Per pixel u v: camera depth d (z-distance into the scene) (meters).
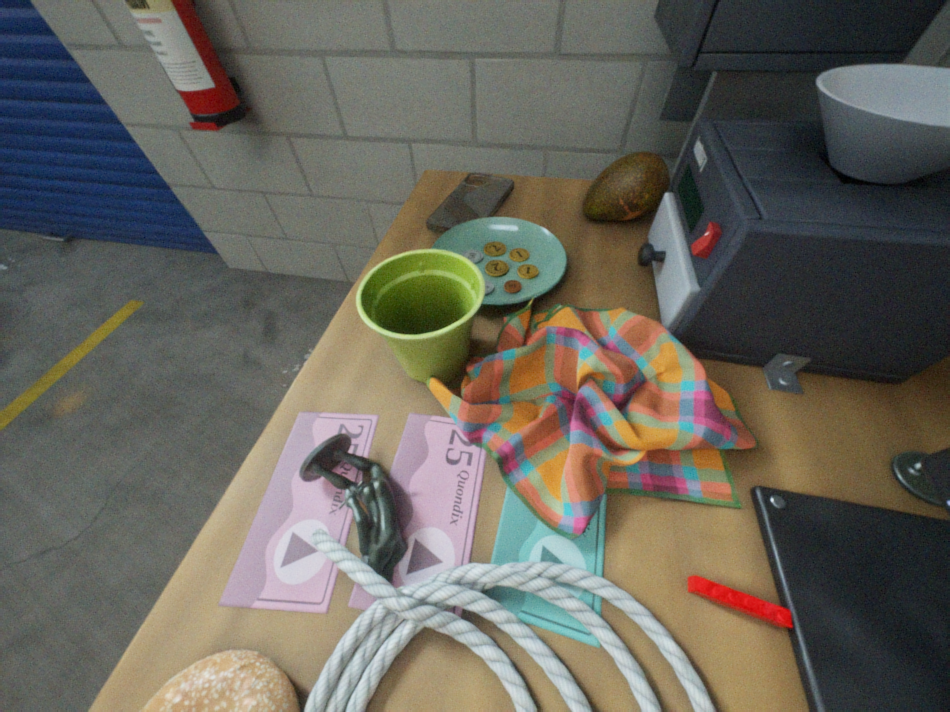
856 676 0.179
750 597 0.200
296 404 0.299
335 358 0.328
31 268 1.915
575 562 0.221
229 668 0.179
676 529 0.231
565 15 0.858
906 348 0.261
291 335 1.553
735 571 0.216
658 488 0.246
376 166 1.257
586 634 0.199
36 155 1.692
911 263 0.214
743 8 0.444
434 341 0.242
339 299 1.687
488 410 0.256
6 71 1.405
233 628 0.207
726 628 0.200
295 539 0.234
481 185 0.520
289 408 0.297
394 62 1.004
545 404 0.268
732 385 0.296
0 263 1.952
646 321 0.305
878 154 0.222
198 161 1.393
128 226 1.936
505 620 0.196
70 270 1.894
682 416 0.253
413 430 0.280
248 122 1.227
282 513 0.244
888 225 0.213
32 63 1.361
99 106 1.434
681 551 0.223
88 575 1.011
